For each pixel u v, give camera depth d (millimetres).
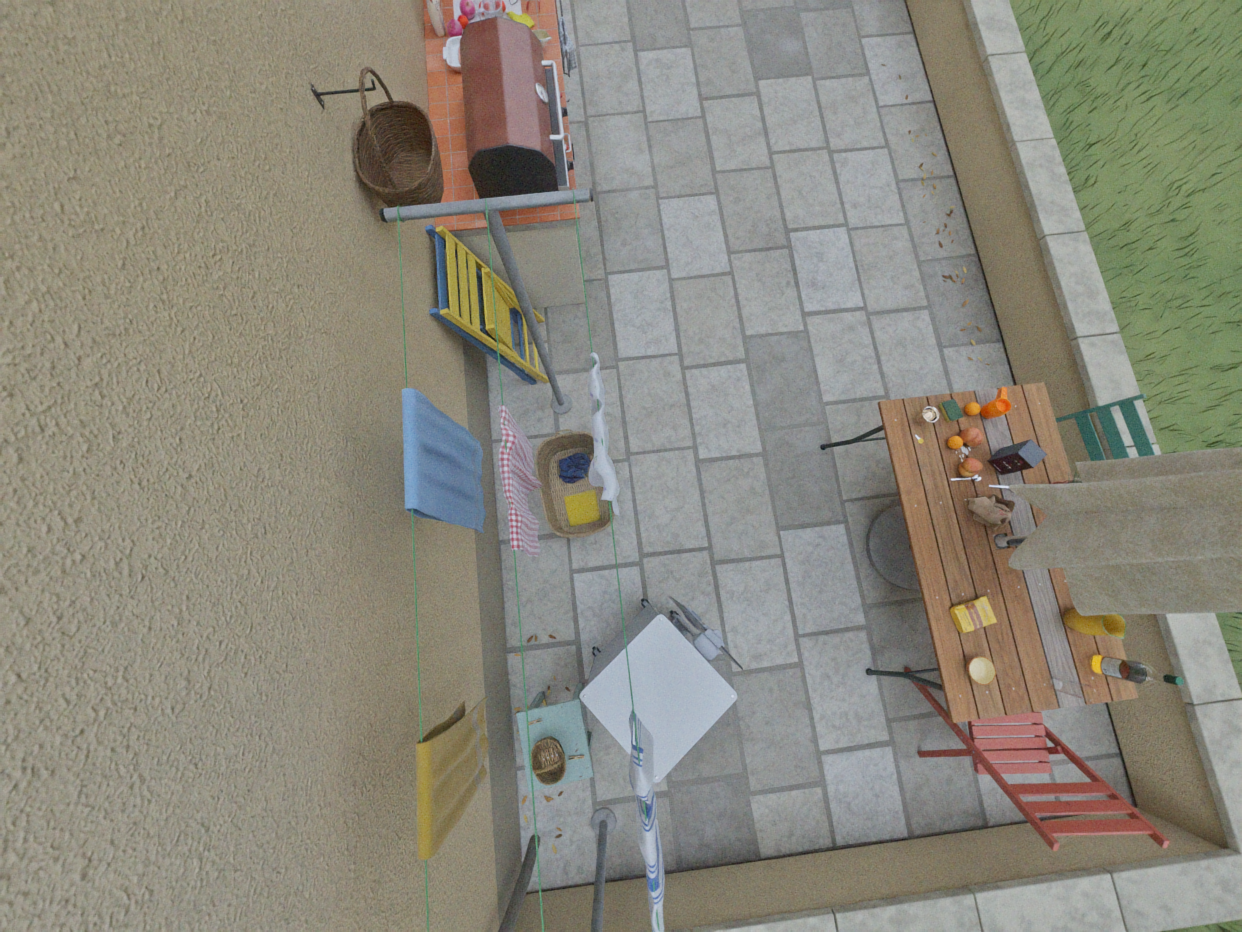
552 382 2578
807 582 2798
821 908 2115
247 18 1097
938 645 2036
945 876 2244
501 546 2824
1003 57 2926
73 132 683
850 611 2770
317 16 1418
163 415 771
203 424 846
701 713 1847
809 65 3482
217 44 991
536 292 2929
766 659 2717
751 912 2169
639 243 3202
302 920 942
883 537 2778
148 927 659
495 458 2921
